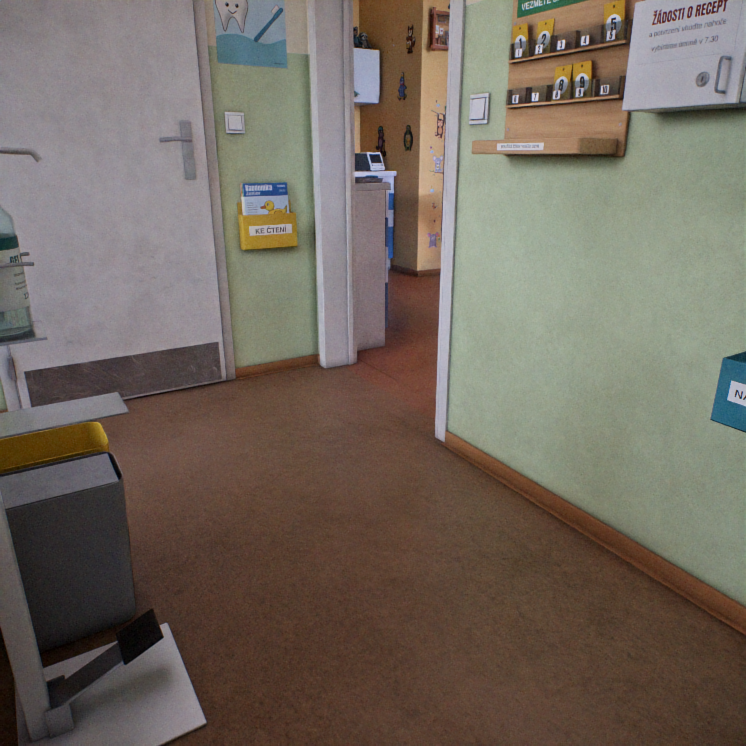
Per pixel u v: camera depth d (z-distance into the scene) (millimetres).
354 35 5058
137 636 1157
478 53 1746
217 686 1204
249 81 2513
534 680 1218
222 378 2799
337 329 2964
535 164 1638
